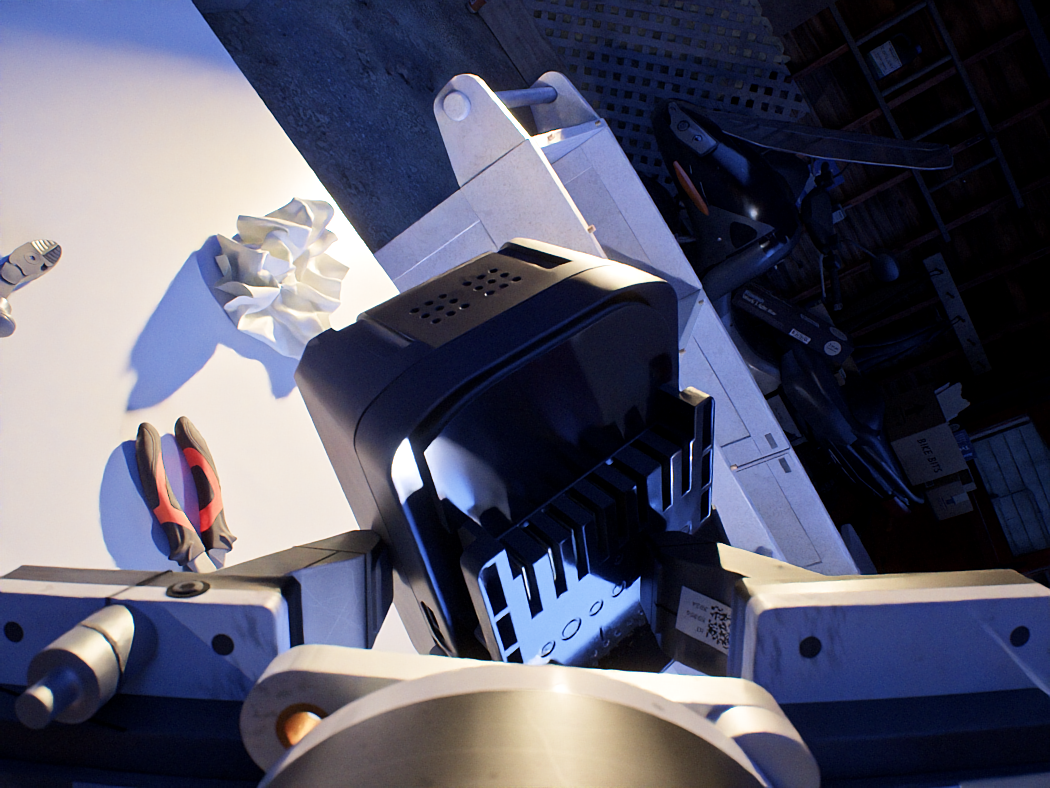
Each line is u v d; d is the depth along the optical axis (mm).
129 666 73
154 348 482
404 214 2184
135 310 481
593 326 126
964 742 73
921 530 3656
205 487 456
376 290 715
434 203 2362
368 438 116
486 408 117
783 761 58
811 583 87
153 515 433
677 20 3470
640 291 136
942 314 4107
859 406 2877
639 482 153
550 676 54
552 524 133
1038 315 3840
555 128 1212
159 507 426
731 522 997
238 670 80
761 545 995
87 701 67
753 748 58
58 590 80
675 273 1253
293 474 538
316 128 1987
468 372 117
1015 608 80
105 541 402
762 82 3511
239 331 551
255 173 638
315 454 564
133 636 75
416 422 112
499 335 125
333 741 51
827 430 2845
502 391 118
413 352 125
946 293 3924
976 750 73
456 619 140
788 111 3557
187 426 464
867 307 3992
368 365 127
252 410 531
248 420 524
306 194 686
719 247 2523
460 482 120
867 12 3414
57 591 80
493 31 3545
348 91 2215
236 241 586
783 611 79
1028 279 3836
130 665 73
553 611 137
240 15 1907
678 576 131
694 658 130
